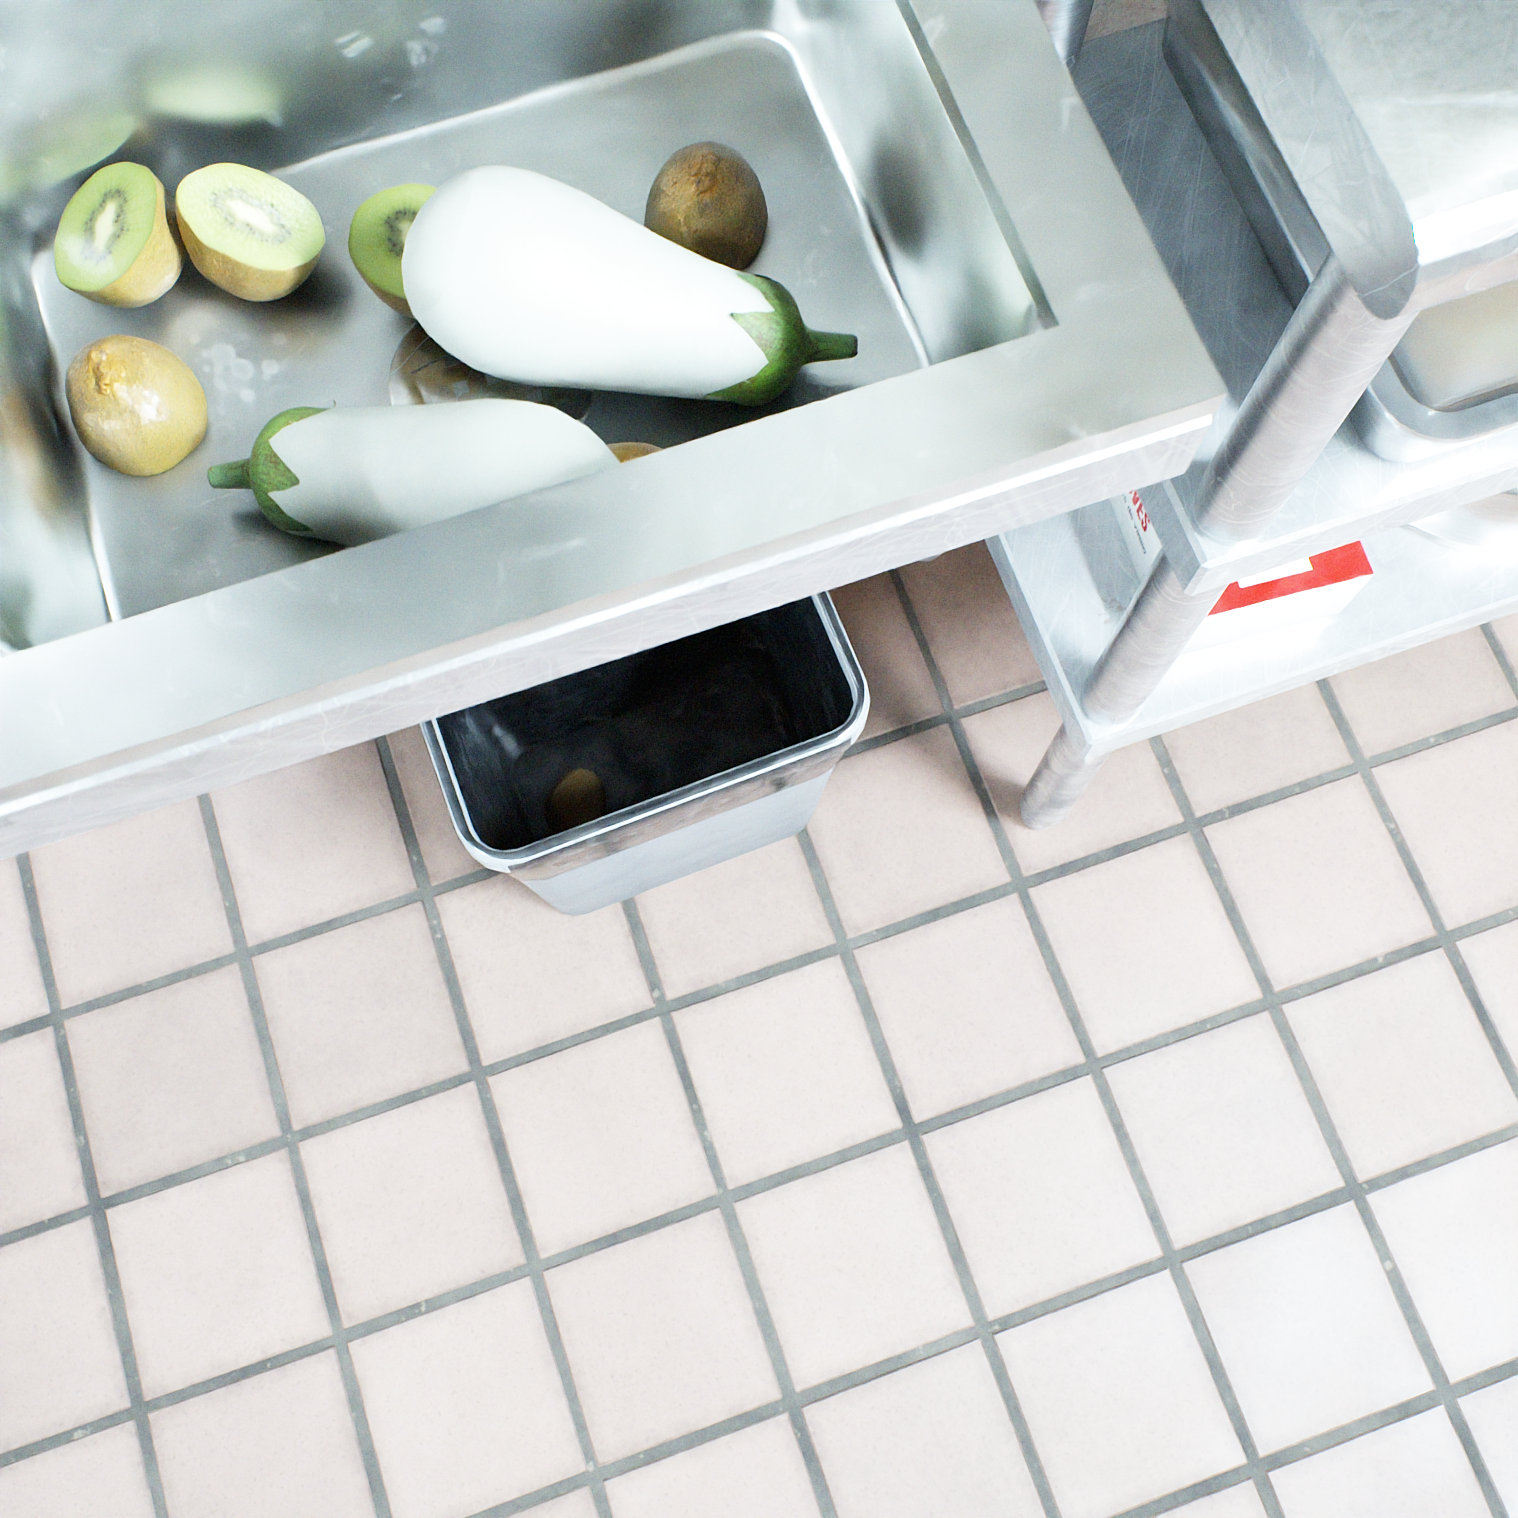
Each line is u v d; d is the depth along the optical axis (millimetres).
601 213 577
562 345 574
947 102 530
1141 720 1047
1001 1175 1251
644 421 644
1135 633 908
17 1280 1232
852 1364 1211
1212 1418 1197
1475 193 487
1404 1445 1190
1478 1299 1221
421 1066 1280
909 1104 1268
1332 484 783
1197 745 1357
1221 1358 1209
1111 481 518
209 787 500
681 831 1140
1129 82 856
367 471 563
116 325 659
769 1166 1255
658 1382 1207
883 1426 1197
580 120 688
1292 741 1357
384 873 1328
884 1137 1262
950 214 565
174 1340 1218
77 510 626
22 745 457
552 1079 1276
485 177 560
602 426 643
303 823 1341
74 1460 1194
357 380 650
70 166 640
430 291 562
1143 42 864
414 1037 1287
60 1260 1237
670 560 473
